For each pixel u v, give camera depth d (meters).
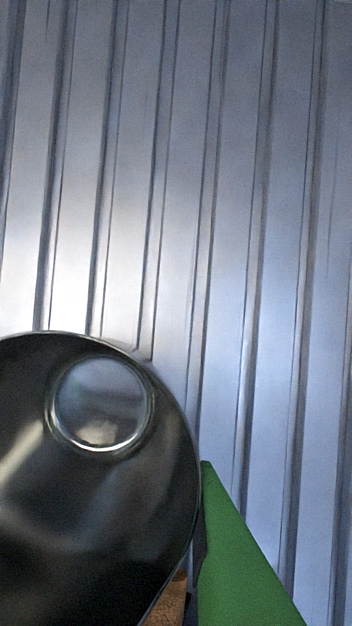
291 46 0.278
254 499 0.268
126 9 0.289
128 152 0.273
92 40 0.275
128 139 0.274
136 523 0.174
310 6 0.279
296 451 0.277
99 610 0.139
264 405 0.270
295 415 0.282
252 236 0.285
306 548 0.268
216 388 0.270
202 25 0.277
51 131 0.274
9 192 0.271
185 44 0.277
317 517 0.268
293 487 0.277
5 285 0.269
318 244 0.274
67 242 0.271
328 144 0.276
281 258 0.273
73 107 0.274
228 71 0.277
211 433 0.269
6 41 0.275
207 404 0.269
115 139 0.286
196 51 0.277
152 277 0.283
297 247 0.274
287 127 0.276
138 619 0.129
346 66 0.278
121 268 0.271
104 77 0.275
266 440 0.269
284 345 0.271
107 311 0.270
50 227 0.283
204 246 0.285
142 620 0.128
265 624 0.098
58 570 0.158
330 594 0.279
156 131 0.286
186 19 0.277
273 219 0.274
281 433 0.270
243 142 0.275
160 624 0.233
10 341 0.135
